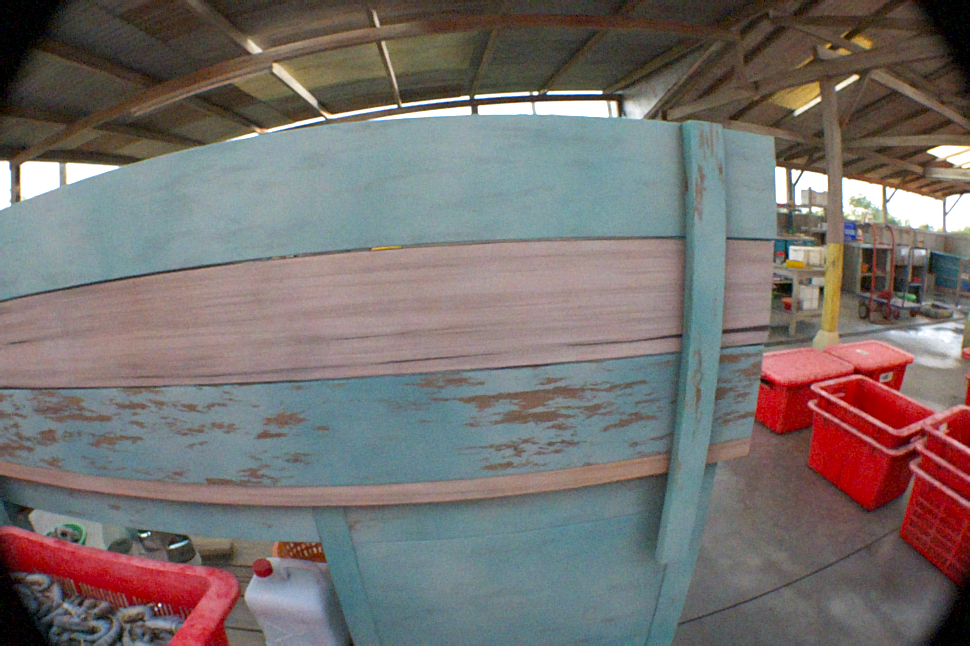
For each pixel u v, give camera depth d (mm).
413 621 709
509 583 708
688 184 548
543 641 756
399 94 5094
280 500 596
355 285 543
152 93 2564
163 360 531
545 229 553
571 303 578
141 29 1847
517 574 705
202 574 522
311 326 547
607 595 743
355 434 585
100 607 433
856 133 4798
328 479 596
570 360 595
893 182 6590
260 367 550
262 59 2654
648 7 2892
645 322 595
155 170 474
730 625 1111
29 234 454
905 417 1548
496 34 3191
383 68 3993
